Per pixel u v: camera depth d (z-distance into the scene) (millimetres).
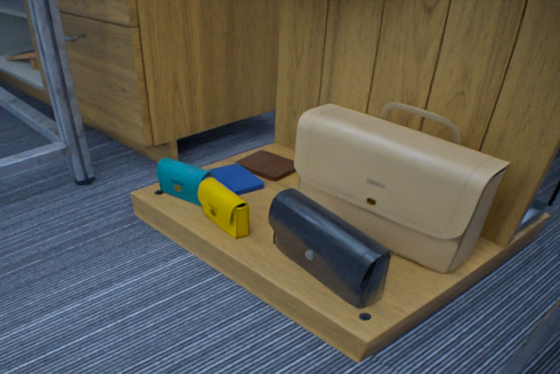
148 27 958
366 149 794
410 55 831
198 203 1023
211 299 922
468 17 711
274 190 1071
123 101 1124
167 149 1229
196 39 1044
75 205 1158
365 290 764
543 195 1187
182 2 960
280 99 1133
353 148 809
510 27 673
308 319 839
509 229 890
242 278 925
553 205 1153
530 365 788
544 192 1198
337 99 1014
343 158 837
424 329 858
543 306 893
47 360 813
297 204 813
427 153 738
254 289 916
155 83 1063
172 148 1217
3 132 1473
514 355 530
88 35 1067
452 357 808
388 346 831
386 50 859
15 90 1751
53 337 852
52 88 1014
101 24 1003
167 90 1094
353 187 861
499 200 873
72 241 1055
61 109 1048
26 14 1234
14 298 925
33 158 1092
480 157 731
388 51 858
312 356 819
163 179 1022
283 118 1164
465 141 856
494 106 778
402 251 886
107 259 1010
